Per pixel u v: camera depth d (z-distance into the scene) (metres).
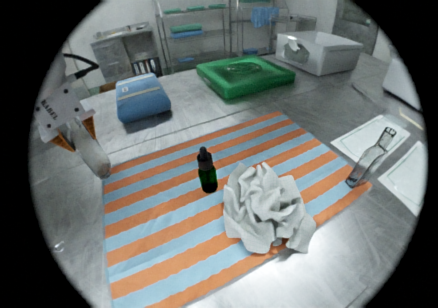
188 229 0.256
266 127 0.425
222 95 0.543
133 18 2.363
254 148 0.374
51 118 0.192
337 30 2.332
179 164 0.349
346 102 0.507
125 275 0.210
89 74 2.549
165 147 0.388
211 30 2.960
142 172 0.338
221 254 0.230
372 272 0.197
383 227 0.238
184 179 0.322
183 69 3.240
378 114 0.460
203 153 0.242
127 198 0.296
